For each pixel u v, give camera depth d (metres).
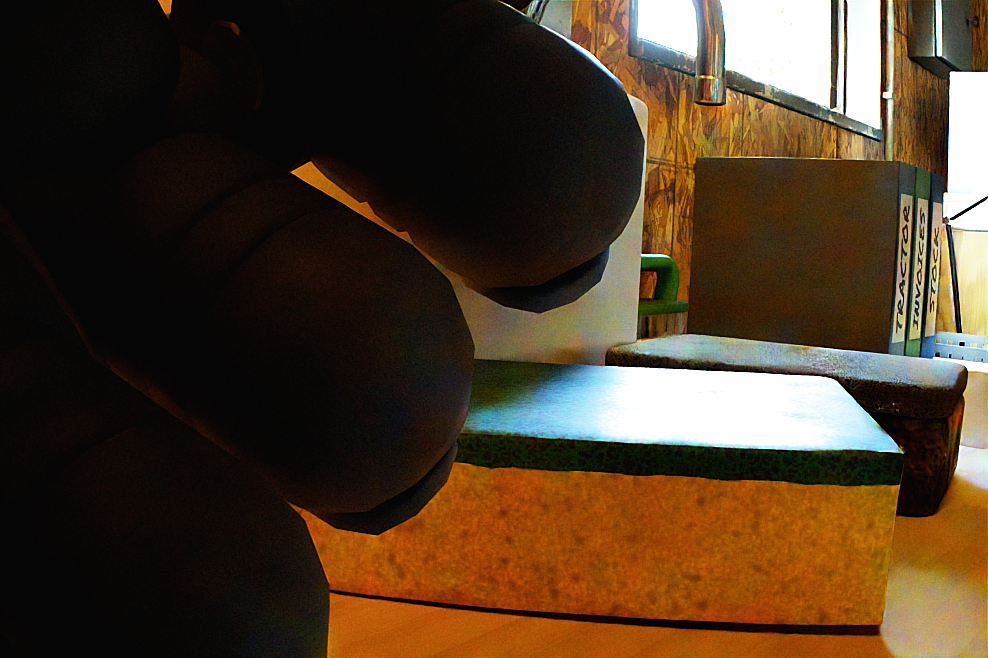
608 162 0.070
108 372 0.054
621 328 0.300
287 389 0.058
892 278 0.982
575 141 0.068
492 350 0.267
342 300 0.059
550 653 0.142
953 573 0.177
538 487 0.153
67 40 0.062
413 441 0.061
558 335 0.276
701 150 1.424
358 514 0.068
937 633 0.147
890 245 0.982
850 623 0.147
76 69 0.063
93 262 0.064
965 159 1.931
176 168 0.065
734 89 1.485
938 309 1.975
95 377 0.052
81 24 0.063
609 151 0.069
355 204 0.259
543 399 0.179
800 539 0.147
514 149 0.067
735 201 1.110
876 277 0.995
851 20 2.005
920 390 0.215
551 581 0.155
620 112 0.071
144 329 0.062
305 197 0.066
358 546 0.159
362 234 0.064
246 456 0.062
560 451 0.152
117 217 0.064
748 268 1.102
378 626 0.149
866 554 0.146
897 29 2.059
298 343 0.058
